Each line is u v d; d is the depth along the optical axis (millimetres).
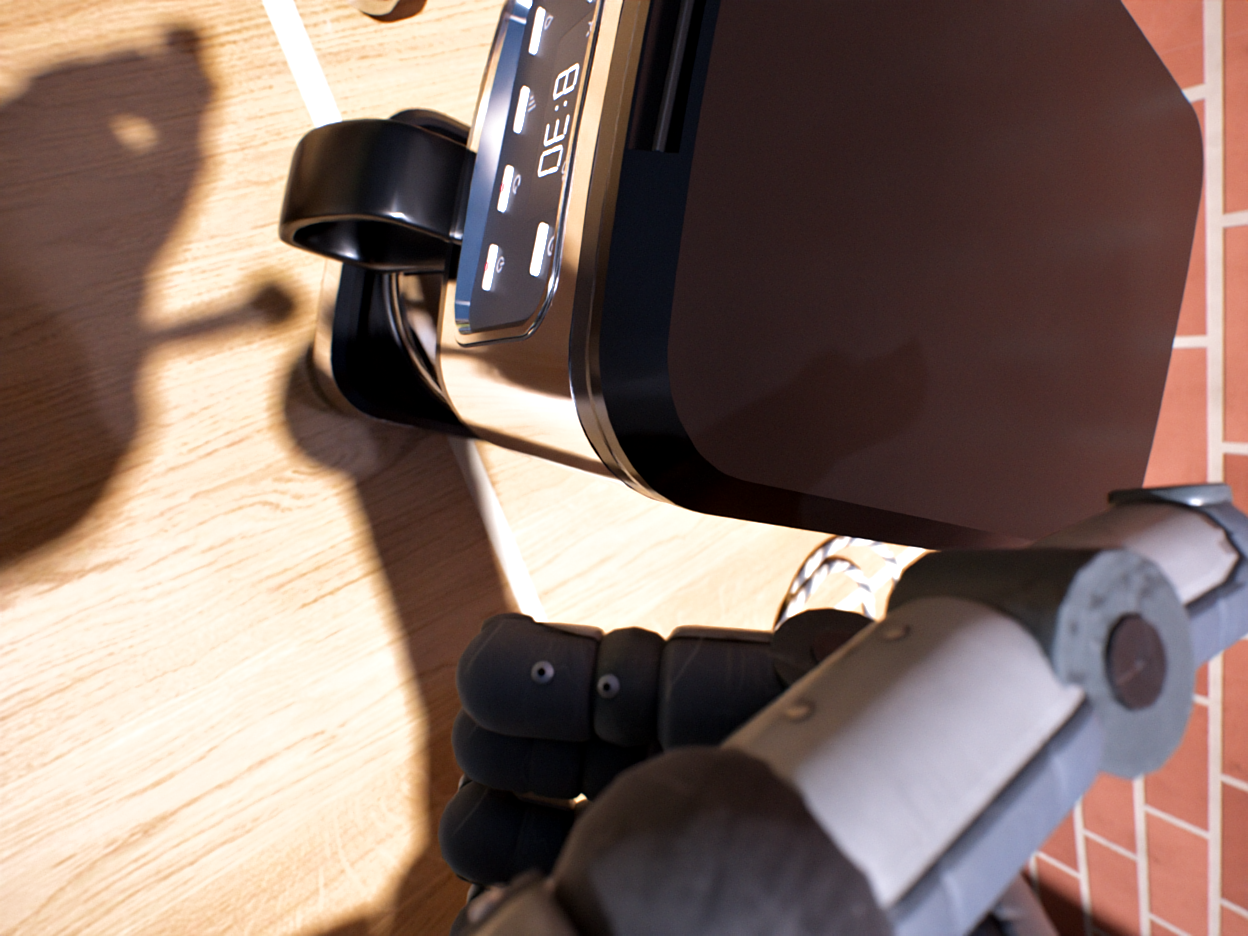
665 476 103
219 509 296
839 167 109
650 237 94
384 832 356
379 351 290
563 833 91
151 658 288
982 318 138
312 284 306
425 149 179
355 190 179
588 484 402
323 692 330
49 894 277
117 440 272
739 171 97
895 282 120
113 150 261
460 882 385
